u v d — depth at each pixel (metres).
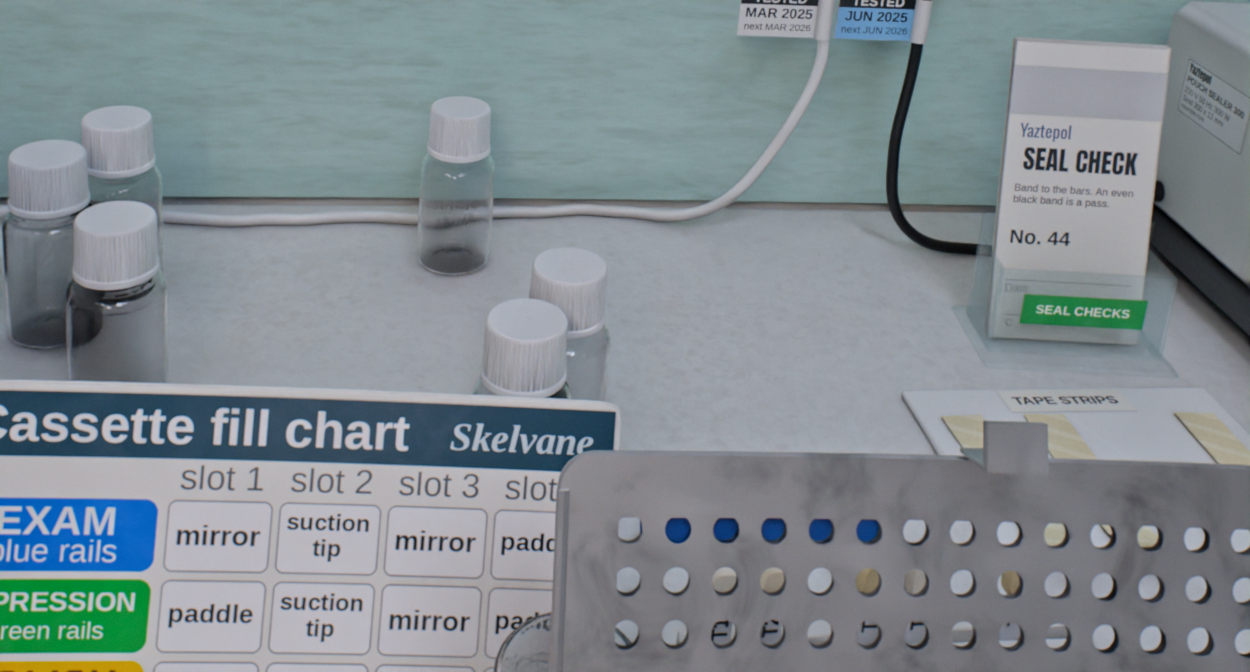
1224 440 0.615
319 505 0.396
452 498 0.398
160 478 0.393
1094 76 0.667
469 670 0.400
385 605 0.398
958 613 0.314
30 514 0.391
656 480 0.308
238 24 0.728
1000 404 0.625
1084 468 0.320
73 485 0.392
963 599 0.315
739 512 0.310
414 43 0.745
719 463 0.310
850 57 0.784
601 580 0.305
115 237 0.539
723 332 0.668
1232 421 0.631
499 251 0.726
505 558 0.399
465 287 0.688
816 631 0.448
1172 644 0.320
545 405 0.399
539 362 0.491
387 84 0.750
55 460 0.391
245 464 0.394
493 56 0.754
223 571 0.395
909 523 0.548
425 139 0.764
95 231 0.540
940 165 0.815
